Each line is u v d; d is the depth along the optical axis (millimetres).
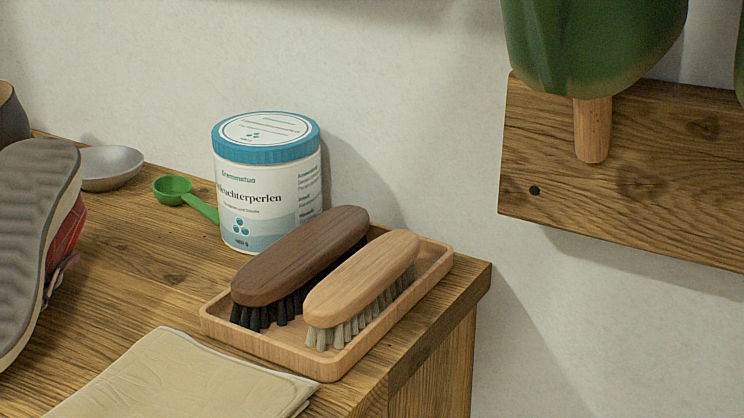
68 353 620
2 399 575
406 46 706
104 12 886
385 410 643
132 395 557
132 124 934
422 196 759
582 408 758
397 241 690
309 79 775
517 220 715
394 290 672
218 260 741
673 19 502
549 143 621
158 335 602
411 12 691
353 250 716
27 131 915
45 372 600
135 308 672
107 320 657
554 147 620
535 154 630
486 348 790
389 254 670
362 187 793
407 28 698
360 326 636
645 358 703
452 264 721
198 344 600
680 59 593
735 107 546
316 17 744
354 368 602
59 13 924
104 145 911
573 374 748
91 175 892
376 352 619
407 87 721
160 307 674
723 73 582
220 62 827
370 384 586
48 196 654
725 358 665
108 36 897
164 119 903
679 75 598
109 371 571
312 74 771
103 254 751
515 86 617
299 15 753
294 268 641
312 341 614
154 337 601
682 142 569
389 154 760
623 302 692
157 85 888
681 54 591
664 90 577
